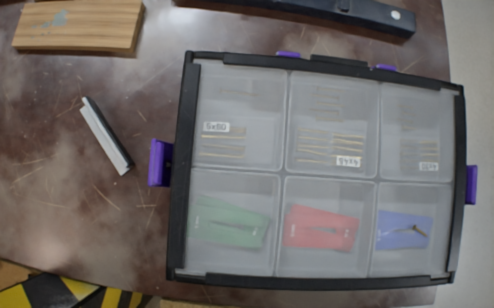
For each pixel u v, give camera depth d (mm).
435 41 532
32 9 515
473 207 1119
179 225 416
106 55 527
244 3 523
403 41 531
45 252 498
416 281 409
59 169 511
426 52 530
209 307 936
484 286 1089
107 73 524
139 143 515
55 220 503
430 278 409
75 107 520
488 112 1153
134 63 526
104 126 487
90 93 522
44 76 525
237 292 495
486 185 1127
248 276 411
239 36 530
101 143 511
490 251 1102
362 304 493
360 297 494
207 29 531
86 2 515
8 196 506
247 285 409
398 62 528
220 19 532
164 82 523
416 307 1086
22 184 508
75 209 505
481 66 1170
